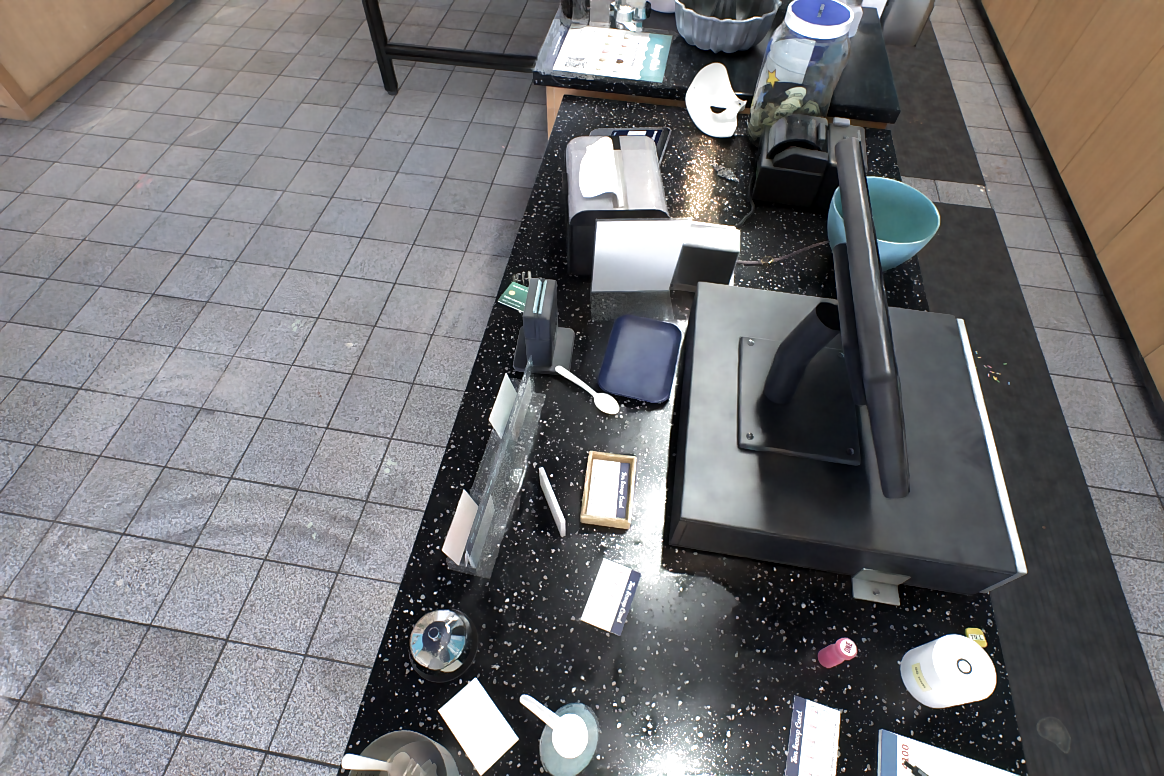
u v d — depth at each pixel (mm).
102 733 1356
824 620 771
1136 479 1756
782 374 769
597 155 1042
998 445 1810
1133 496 1725
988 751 692
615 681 727
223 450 1763
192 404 1850
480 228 2319
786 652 749
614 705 713
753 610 777
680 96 1430
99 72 2901
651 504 857
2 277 2136
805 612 776
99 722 1368
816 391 833
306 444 1778
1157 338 1840
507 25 3225
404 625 759
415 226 2320
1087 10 2382
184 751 1339
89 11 2872
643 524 840
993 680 662
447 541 767
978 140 2699
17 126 2644
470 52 2628
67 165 2496
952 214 2405
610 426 929
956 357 884
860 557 744
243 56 3004
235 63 2966
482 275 2178
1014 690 1432
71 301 2078
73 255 2203
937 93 2907
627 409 947
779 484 764
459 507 793
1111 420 1870
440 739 690
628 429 926
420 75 2931
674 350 1006
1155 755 1361
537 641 751
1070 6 2490
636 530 835
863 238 596
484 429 922
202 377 1907
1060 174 2397
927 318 926
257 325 2031
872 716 710
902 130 2729
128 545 1599
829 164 1134
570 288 1091
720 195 1246
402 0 3368
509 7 3341
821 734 698
